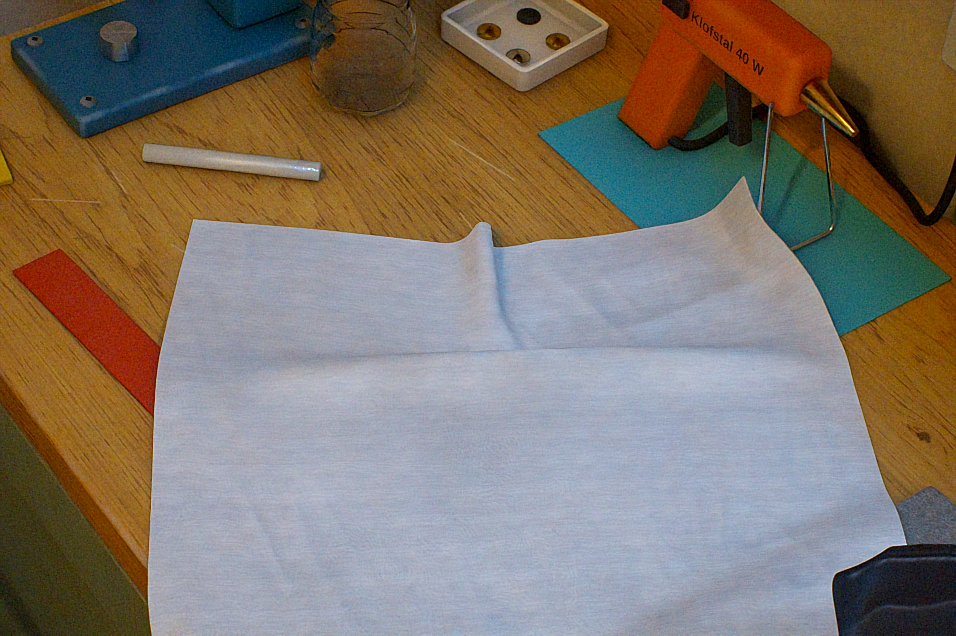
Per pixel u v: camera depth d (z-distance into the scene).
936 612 0.770
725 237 1.175
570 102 1.265
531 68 1.258
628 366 1.092
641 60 1.298
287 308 1.125
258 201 1.187
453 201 1.196
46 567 1.185
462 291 1.138
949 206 1.235
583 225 1.187
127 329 1.106
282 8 1.277
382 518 1.025
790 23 1.119
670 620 0.983
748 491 1.050
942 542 1.020
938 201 1.242
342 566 1.003
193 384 1.079
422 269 1.152
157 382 1.078
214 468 1.042
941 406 1.102
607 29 1.293
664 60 1.190
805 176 1.226
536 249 1.167
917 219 1.198
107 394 1.076
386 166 1.214
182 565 0.998
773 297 1.148
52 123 1.226
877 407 1.099
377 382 1.080
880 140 1.265
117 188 1.188
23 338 1.101
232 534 1.013
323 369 1.080
